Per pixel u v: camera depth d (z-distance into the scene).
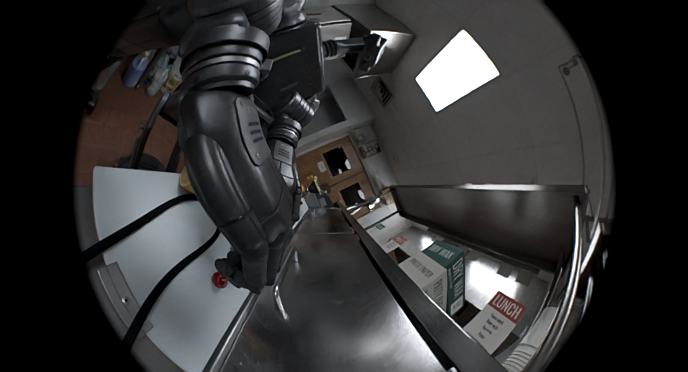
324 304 0.206
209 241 0.156
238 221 0.052
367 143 3.383
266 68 0.119
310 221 0.873
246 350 0.060
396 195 1.448
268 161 0.087
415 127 2.133
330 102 3.797
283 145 0.229
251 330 0.101
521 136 0.492
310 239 0.566
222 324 0.078
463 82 0.868
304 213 1.083
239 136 0.059
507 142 0.692
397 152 3.100
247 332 0.094
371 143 3.439
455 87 1.013
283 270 0.242
